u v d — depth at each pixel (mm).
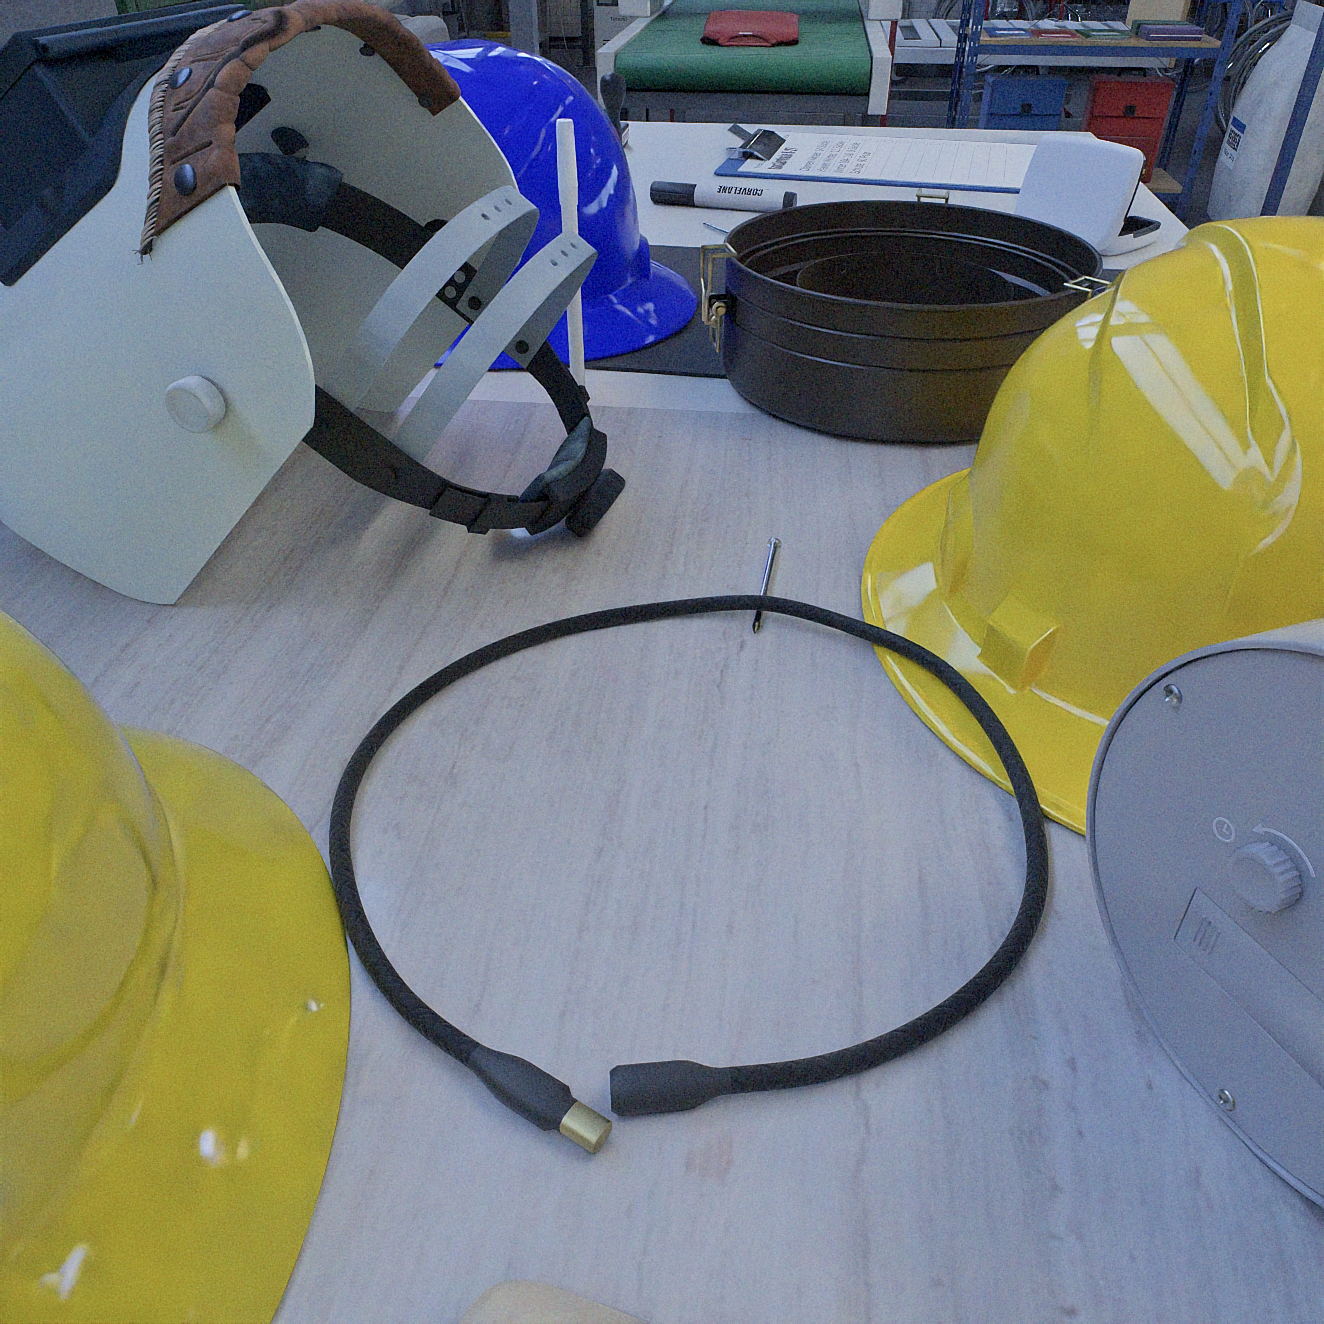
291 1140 254
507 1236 245
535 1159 260
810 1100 272
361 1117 269
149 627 442
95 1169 221
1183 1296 235
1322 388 313
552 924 318
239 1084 252
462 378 402
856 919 319
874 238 702
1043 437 371
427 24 4166
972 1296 235
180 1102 240
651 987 300
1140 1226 247
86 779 242
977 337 541
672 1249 243
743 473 554
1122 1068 280
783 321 568
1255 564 320
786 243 681
